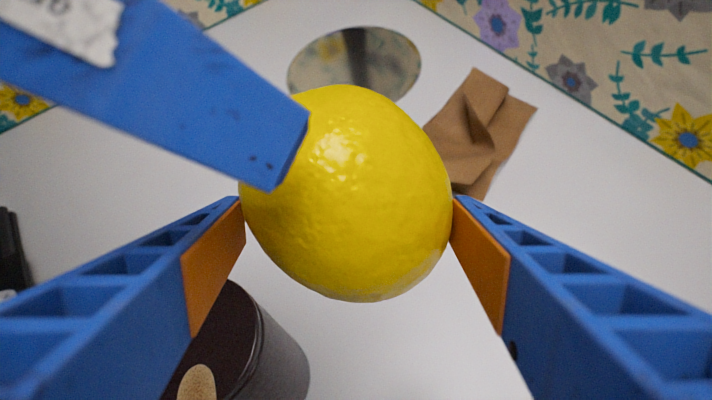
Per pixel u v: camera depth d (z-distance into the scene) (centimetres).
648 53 36.8
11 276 41.4
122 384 6.2
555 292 6.7
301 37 60.9
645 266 35.3
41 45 5.1
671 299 6.4
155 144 6.1
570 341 6.1
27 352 5.7
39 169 53.4
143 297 6.8
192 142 6.4
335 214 9.7
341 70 54.5
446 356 33.7
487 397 31.7
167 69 5.9
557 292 6.7
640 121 41.2
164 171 49.9
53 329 5.6
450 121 46.6
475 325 34.7
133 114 5.8
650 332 5.7
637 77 38.9
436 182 10.9
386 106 10.8
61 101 5.3
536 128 45.2
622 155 41.7
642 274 35.0
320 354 35.3
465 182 37.5
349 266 10.4
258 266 40.9
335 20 62.0
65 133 56.7
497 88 44.0
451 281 37.1
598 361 5.4
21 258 42.5
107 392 5.8
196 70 6.2
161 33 5.8
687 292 33.7
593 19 39.4
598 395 5.4
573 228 38.2
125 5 5.5
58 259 45.0
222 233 10.7
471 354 33.5
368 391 33.1
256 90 6.8
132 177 50.2
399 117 10.8
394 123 10.5
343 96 10.6
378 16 60.9
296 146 7.6
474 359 33.3
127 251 8.4
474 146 44.0
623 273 7.4
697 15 32.0
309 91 11.6
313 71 55.4
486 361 33.1
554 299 6.6
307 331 36.6
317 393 33.6
